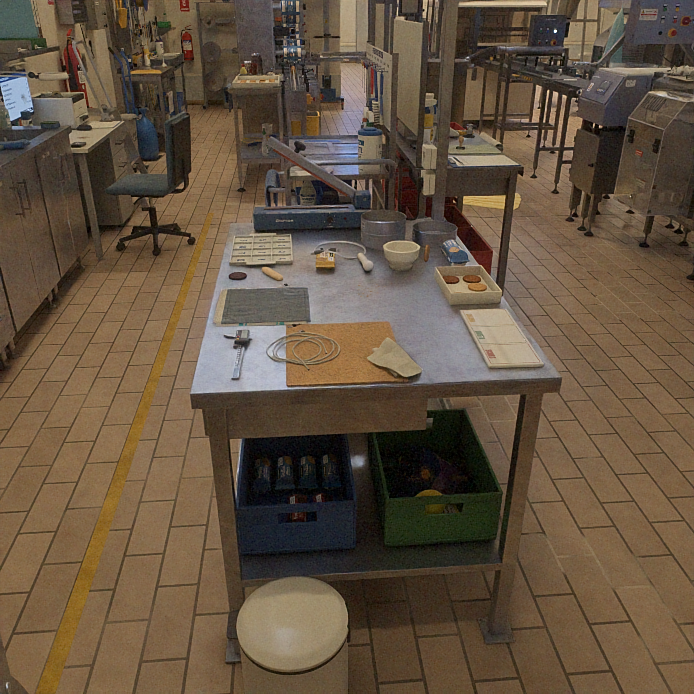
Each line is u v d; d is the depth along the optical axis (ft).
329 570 5.565
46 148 12.049
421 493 5.918
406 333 5.336
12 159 10.433
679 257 15.059
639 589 6.554
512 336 5.230
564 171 22.686
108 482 8.009
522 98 29.678
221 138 28.144
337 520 5.582
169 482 8.009
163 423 9.129
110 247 15.663
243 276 6.377
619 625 6.176
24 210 10.590
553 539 7.162
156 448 8.618
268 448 6.752
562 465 8.305
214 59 35.109
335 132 29.447
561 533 7.243
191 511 7.553
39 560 6.892
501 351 5.006
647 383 10.089
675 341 11.337
